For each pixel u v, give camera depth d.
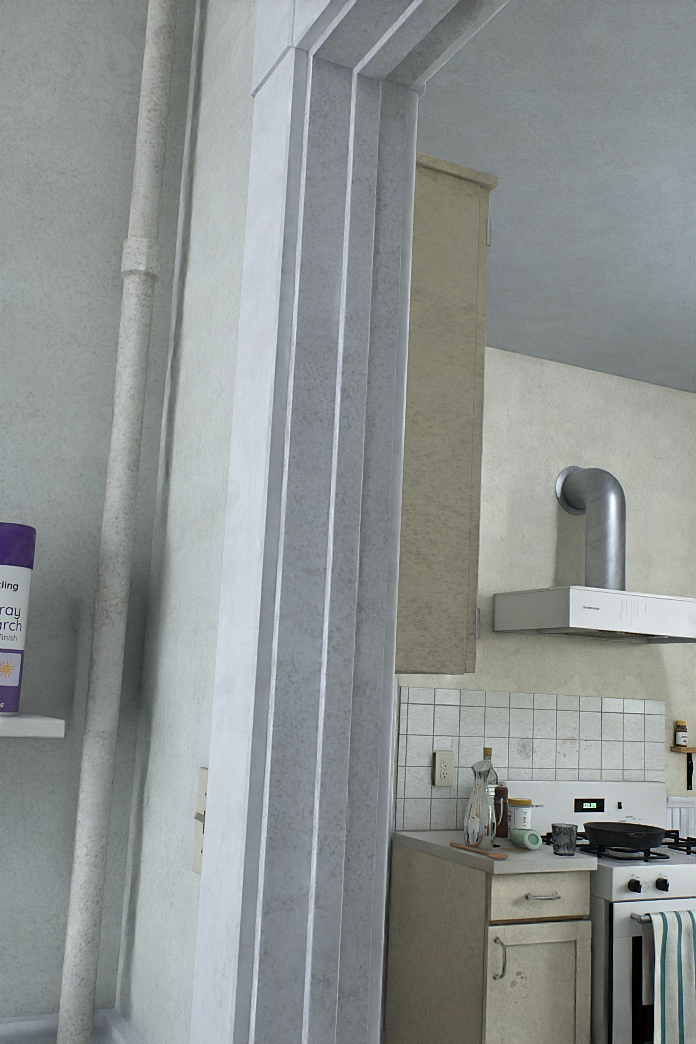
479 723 3.784
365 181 1.128
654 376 4.283
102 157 1.513
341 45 1.110
